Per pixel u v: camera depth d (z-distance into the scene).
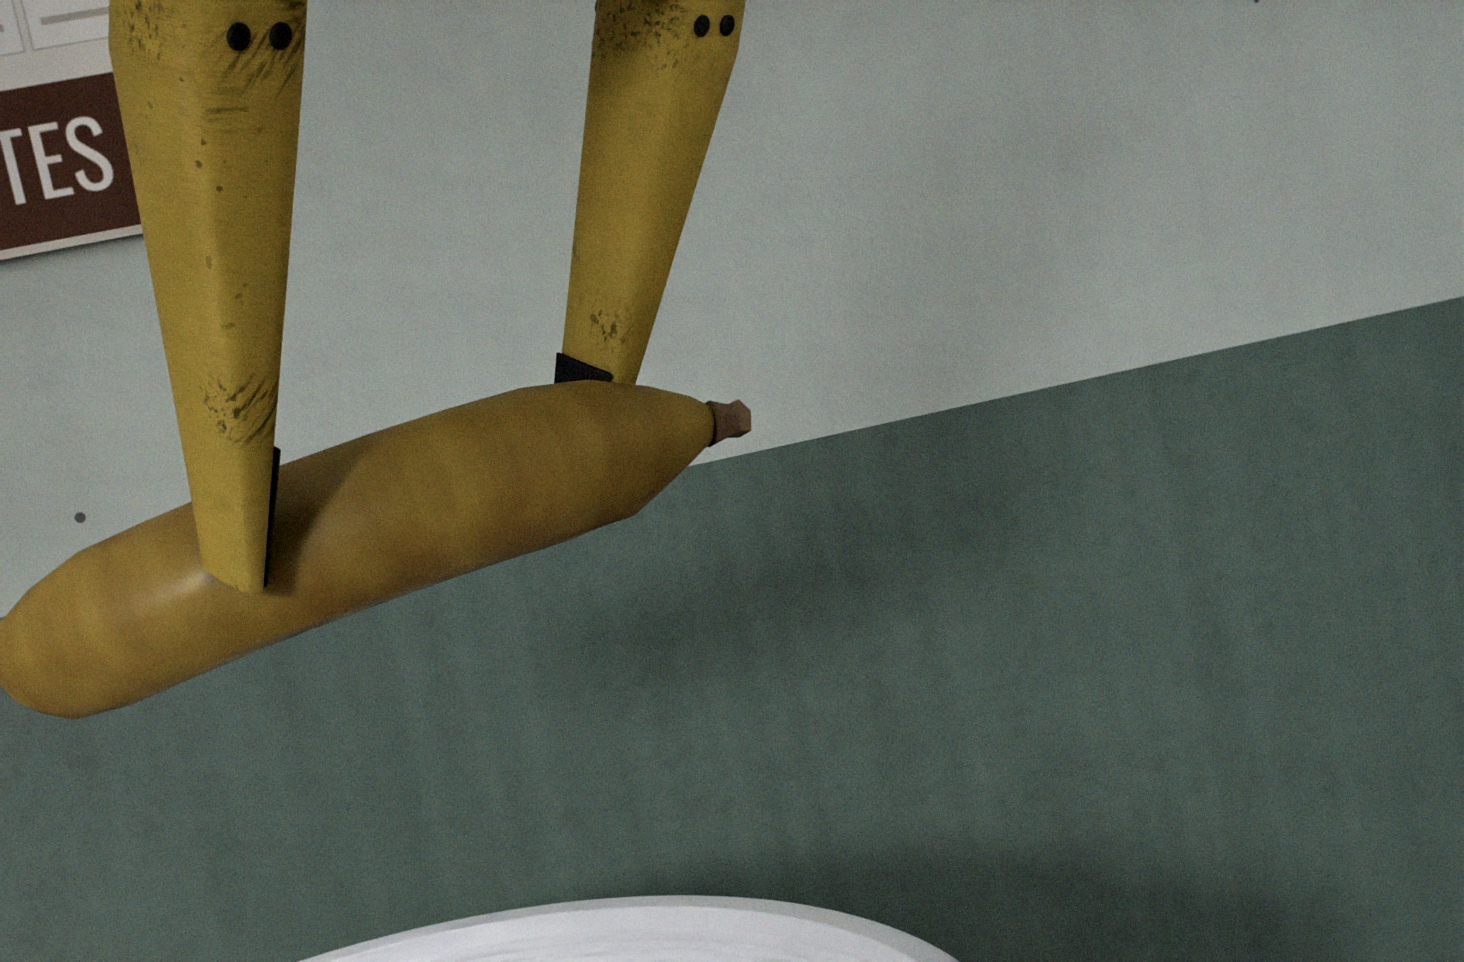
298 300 0.657
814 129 0.679
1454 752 0.735
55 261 0.644
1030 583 0.705
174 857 0.667
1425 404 0.722
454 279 0.665
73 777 0.660
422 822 0.679
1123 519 0.708
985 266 0.693
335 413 0.662
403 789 0.677
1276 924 0.731
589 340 0.412
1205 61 0.698
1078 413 0.702
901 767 0.704
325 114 0.653
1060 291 0.697
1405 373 0.720
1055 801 0.714
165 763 0.664
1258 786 0.725
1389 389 0.719
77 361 0.648
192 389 0.332
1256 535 0.717
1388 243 0.714
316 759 0.671
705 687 0.690
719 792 0.694
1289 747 0.726
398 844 0.678
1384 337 0.717
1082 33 0.691
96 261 0.646
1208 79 0.699
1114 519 0.708
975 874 0.711
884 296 0.688
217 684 0.664
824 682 0.697
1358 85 0.708
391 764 0.675
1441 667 0.732
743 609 0.690
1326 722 0.727
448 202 0.662
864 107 0.681
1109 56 0.693
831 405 0.688
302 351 0.659
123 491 0.654
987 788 0.709
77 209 0.641
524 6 0.660
